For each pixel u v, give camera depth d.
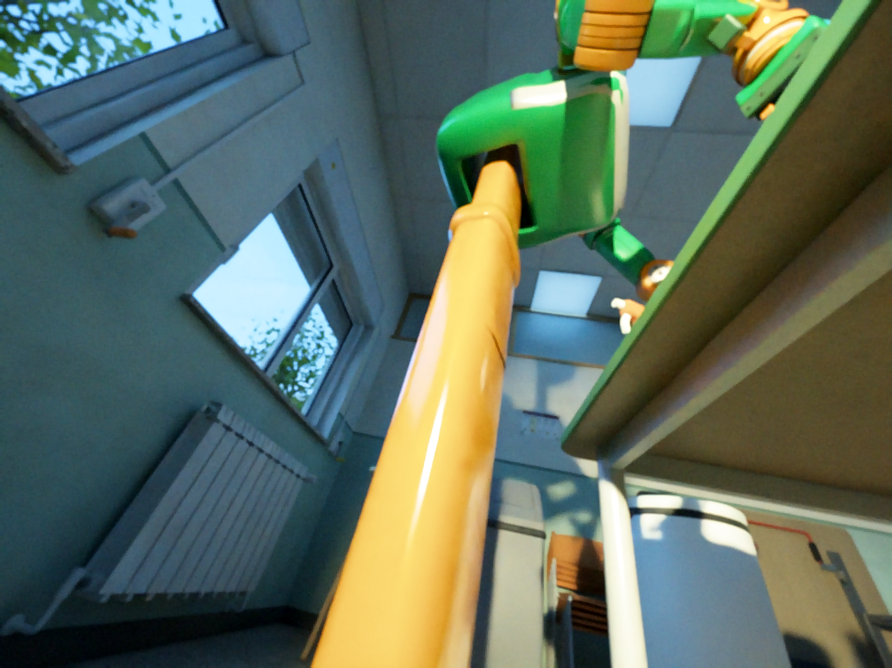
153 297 0.994
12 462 0.744
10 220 0.690
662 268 0.648
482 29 1.845
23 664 0.804
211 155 1.114
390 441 0.272
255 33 1.328
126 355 0.943
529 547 1.306
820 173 0.195
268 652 1.378
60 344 0.797
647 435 0.416
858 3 0.149
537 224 0.647
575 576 1.929
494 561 1.279
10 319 0.710
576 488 2.356
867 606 1.710
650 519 0.896
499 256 0.428
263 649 1.401
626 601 0.423
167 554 1.021
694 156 2.128
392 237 2.909
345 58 1.812
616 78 0.472
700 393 0.325
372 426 2.683
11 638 0.775
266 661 1.271
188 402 1.159
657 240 2.630
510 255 0.482
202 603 1.350
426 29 1.891
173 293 1.052
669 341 0.331
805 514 2.221
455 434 0.268
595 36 0.357
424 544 0.218
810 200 0.208
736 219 0.225
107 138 0.878
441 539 0.227
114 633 1.008
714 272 0.260
